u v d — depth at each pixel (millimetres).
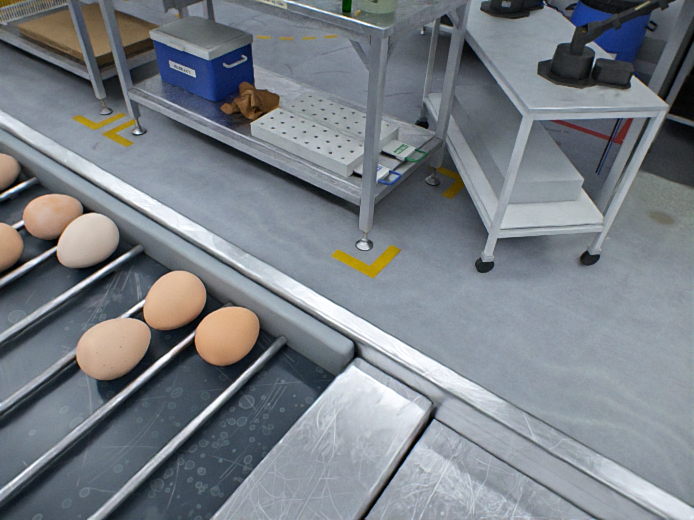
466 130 2307
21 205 551
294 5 1621
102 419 378
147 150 2577
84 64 2760
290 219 2231
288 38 3668
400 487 350
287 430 377
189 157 2545
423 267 2048
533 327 1848
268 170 2488
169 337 433
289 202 2315
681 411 1621
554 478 343
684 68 2431
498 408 351
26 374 402
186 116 2354
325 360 409
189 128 2741
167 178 2413
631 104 1603
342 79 3224
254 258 448
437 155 2347
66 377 402
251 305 432
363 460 343
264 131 2170
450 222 2255
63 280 475
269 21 3896
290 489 327
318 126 2194
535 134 2191
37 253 499
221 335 388
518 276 2031
